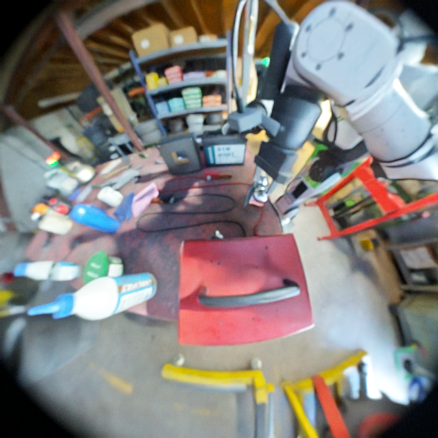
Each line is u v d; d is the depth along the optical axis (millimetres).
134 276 184
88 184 544
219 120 1490
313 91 67
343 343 418
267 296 90
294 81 69
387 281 618
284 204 646
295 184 524
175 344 555
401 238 738
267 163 191
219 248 165
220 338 91
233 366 460
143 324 618
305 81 62
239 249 164
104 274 171
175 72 761
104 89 529
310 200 1480
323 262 948
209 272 144
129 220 353
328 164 315
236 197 410
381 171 88
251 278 138
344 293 706
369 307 534
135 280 174
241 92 389
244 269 146
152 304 203
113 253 273
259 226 341
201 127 1640
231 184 451
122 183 464
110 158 1652
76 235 294
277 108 103
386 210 414
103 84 492
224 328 99
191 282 135
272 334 91
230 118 99
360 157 196
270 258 154
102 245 284
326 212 1206
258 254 158
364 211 942
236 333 95
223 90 1312
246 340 89
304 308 105
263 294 93
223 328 99
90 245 277
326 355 398
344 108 56
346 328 494
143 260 272
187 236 323
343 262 907
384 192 424
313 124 96
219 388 290
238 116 93
